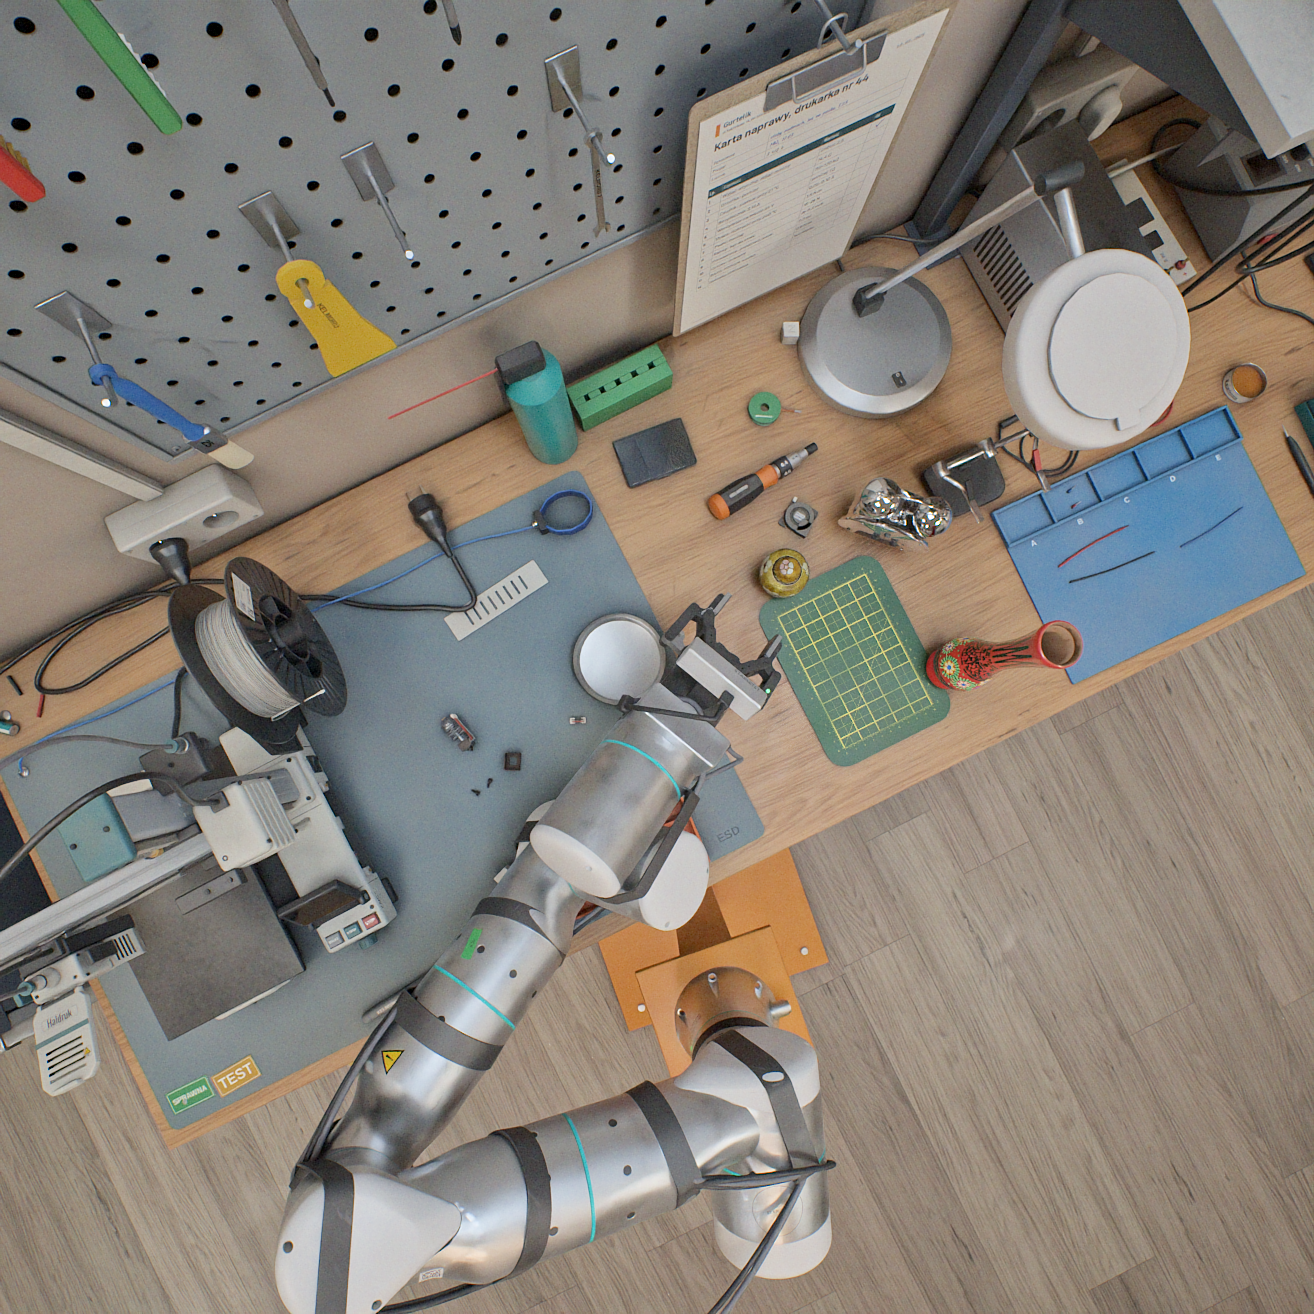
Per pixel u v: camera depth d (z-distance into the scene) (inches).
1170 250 36.60
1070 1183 70.04
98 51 11.92
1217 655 71.89
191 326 21.46
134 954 27.34
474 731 36.22
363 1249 20.37
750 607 36.51
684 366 36.96
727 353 36.98
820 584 36.42
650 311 34.36
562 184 23.09
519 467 36.78
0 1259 69.83
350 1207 20.57
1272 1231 69.83
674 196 26.22
